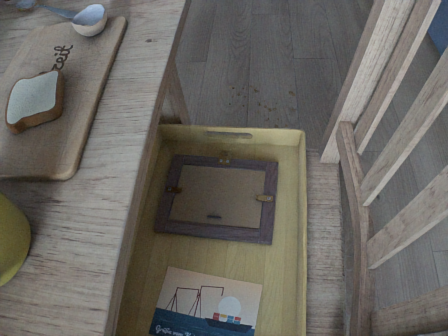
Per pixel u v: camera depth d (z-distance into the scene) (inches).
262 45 60.99
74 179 10.54
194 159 24.04
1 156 10.78
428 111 11.48
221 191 22.46
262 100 52.60
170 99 23.80
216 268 19.64
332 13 66.94
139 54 14.34
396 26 14.85
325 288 18.84
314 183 23.23
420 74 55.21
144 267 19.74
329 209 21.97
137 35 15.24
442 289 9.03
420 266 35.80
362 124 18.50
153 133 12.30
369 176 16.54
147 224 21.52
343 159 19.83
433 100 11.20
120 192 10.21
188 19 67.35
